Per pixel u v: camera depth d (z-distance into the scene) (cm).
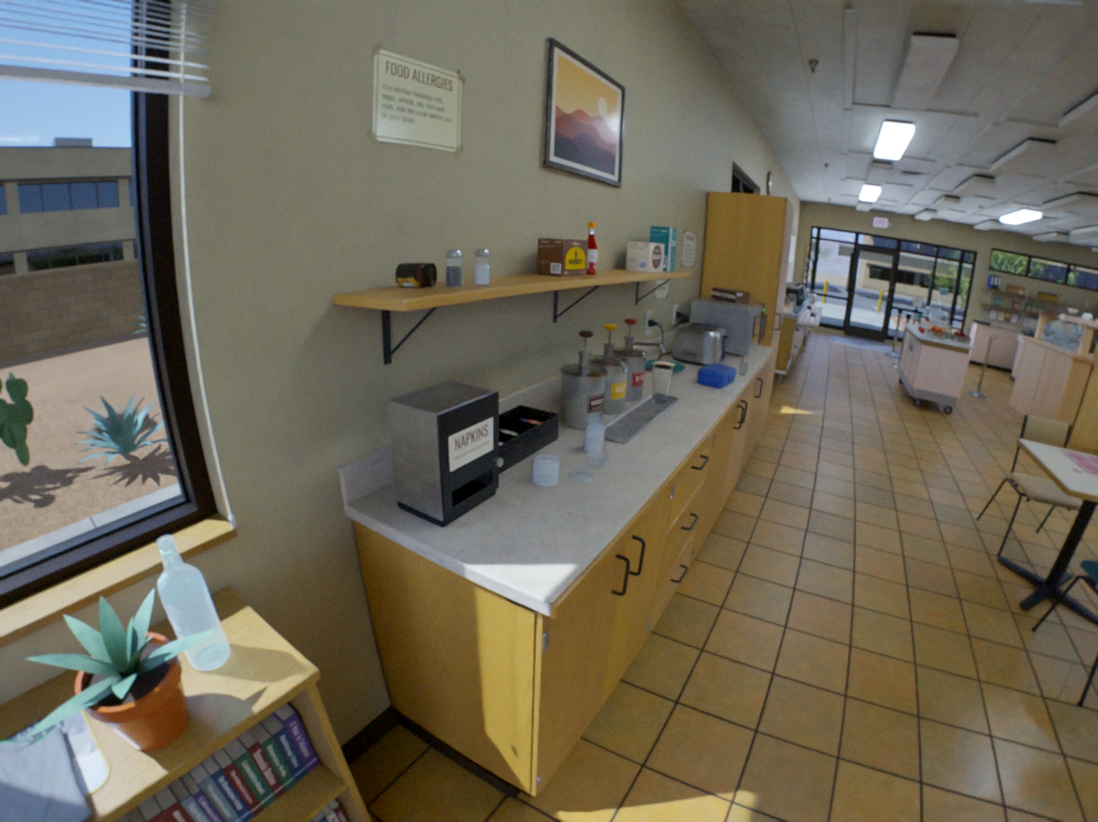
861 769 125.6
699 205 314.1
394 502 117.4
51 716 40.5
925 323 570.8
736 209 317.2
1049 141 278.6
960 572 222.4
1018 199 499.3
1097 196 368.8
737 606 211.3
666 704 160.4
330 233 96.2
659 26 208.5
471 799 123.1
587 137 172.3
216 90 66.0
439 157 116.6
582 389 162.7
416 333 125.7
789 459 370.4
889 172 512.3
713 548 256.7
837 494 314.7
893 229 911.9
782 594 217.9
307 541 107.6
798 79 307.8
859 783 120.9
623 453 150.8
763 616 203.9
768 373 347.6
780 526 276.9
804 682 165.5
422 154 111.6
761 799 121.0
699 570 238.3
